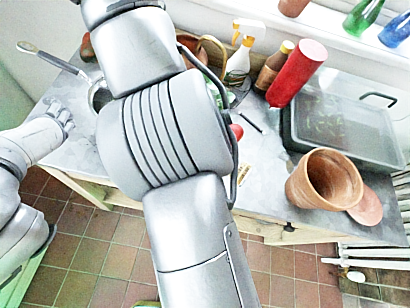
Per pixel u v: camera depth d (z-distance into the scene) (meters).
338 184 0.531
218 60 0.723
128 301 1.035
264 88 0.698
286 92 0.582
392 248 1.024
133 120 0.154
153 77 0.169
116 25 0.154
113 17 0.163
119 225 1.176
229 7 0.594
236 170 0.178
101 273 1.064
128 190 0.163
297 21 0.621
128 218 1.201
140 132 0.149
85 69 0.634
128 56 0.160
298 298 1.192
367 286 1.097
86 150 0.525
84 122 0.557
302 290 1.214
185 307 0.123
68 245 1.088
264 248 1.277
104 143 0.153
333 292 1.243
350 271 1.143
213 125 0.145
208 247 0.131
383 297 1.010
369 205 0.607
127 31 0.155
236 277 0.130
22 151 0.323
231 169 0.173
